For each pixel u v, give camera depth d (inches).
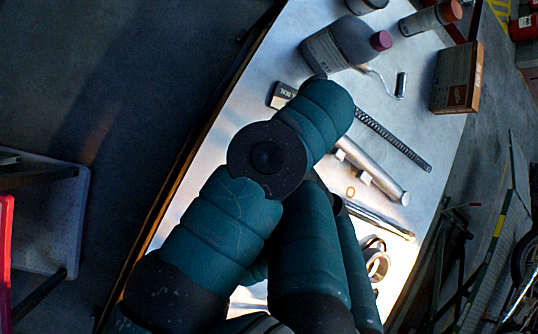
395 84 31.18
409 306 84.88
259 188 2.18
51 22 42.14
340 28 19.94
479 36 96.69
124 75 49.07
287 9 25.10
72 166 41.52
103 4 45.87
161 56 51.57
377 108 30.19
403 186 32.73
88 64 46.08
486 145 101.07
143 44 49.94
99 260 49.13
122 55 48.54
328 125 2.49
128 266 43.02
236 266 2.08
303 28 25.91
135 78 49.97
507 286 73.79
